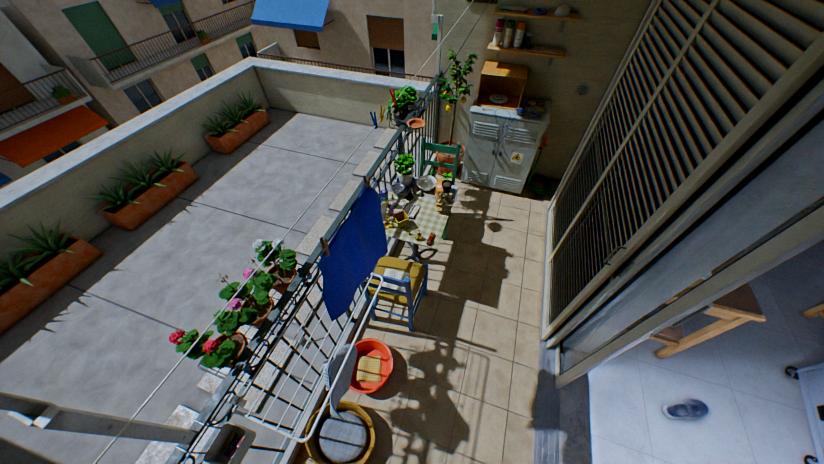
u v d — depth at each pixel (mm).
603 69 2523
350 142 3994
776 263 790
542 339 2217
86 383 2051
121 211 2824
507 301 2450
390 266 2150
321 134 4125
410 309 1965
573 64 2566
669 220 1159
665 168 1235
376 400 1978
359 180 3473
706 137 1071
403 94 2385
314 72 3933
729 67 1046
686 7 1372
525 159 2902
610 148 1858
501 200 3243
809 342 2225
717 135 964
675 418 1890
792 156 867
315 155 3800
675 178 1189
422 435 1851
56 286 2507
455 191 2281
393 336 2260
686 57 1289
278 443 1827
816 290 2512
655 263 1334
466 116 3244
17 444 1826
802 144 839
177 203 3224
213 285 2556
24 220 2428
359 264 989
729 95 951
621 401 1971
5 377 2077
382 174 2123
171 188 3217
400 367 2114
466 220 3049
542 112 2666
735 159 916
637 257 1304
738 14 1017
